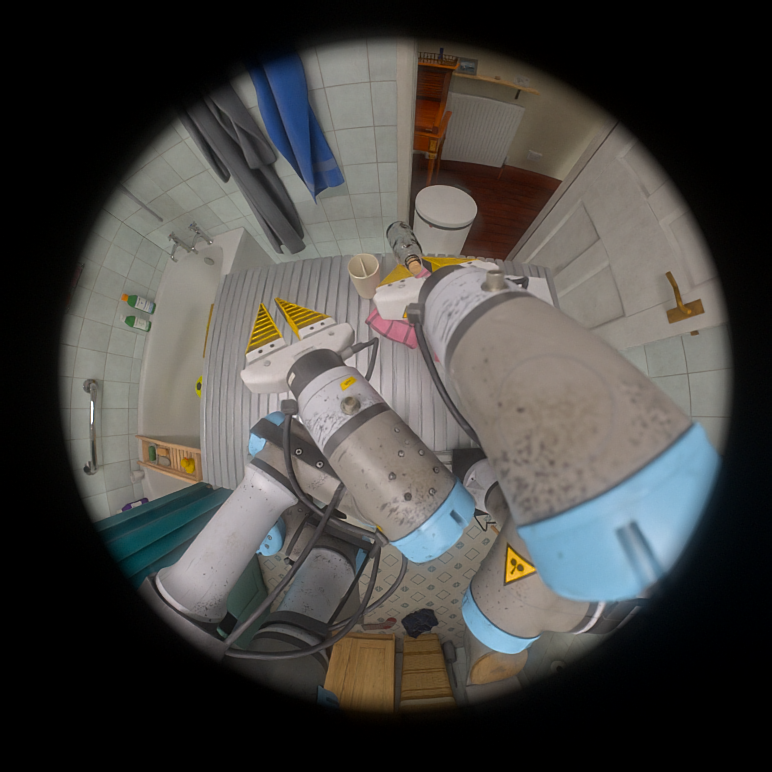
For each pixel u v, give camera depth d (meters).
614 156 0.312
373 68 0.252
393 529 0.094
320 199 0.748
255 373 0.144
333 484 0.162
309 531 0.240
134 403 0.662
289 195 0.693
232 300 0.532
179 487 0.780
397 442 0.115
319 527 0.126
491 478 0.351
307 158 0.454
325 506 0.410
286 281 0.532
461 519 0.098
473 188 1.464
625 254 0.416
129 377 0.638
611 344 0.531
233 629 0.065
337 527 0.270
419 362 0.510
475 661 0.599
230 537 0.101
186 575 0.068
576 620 0.051
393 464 0.105
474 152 1.232
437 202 0.732
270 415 0.185
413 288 0.145
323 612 0.124
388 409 0.137
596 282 0.577
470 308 0.078
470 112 0.879
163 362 0.823
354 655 0.756
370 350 0.514
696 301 0.222
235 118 0.266
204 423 0.480
